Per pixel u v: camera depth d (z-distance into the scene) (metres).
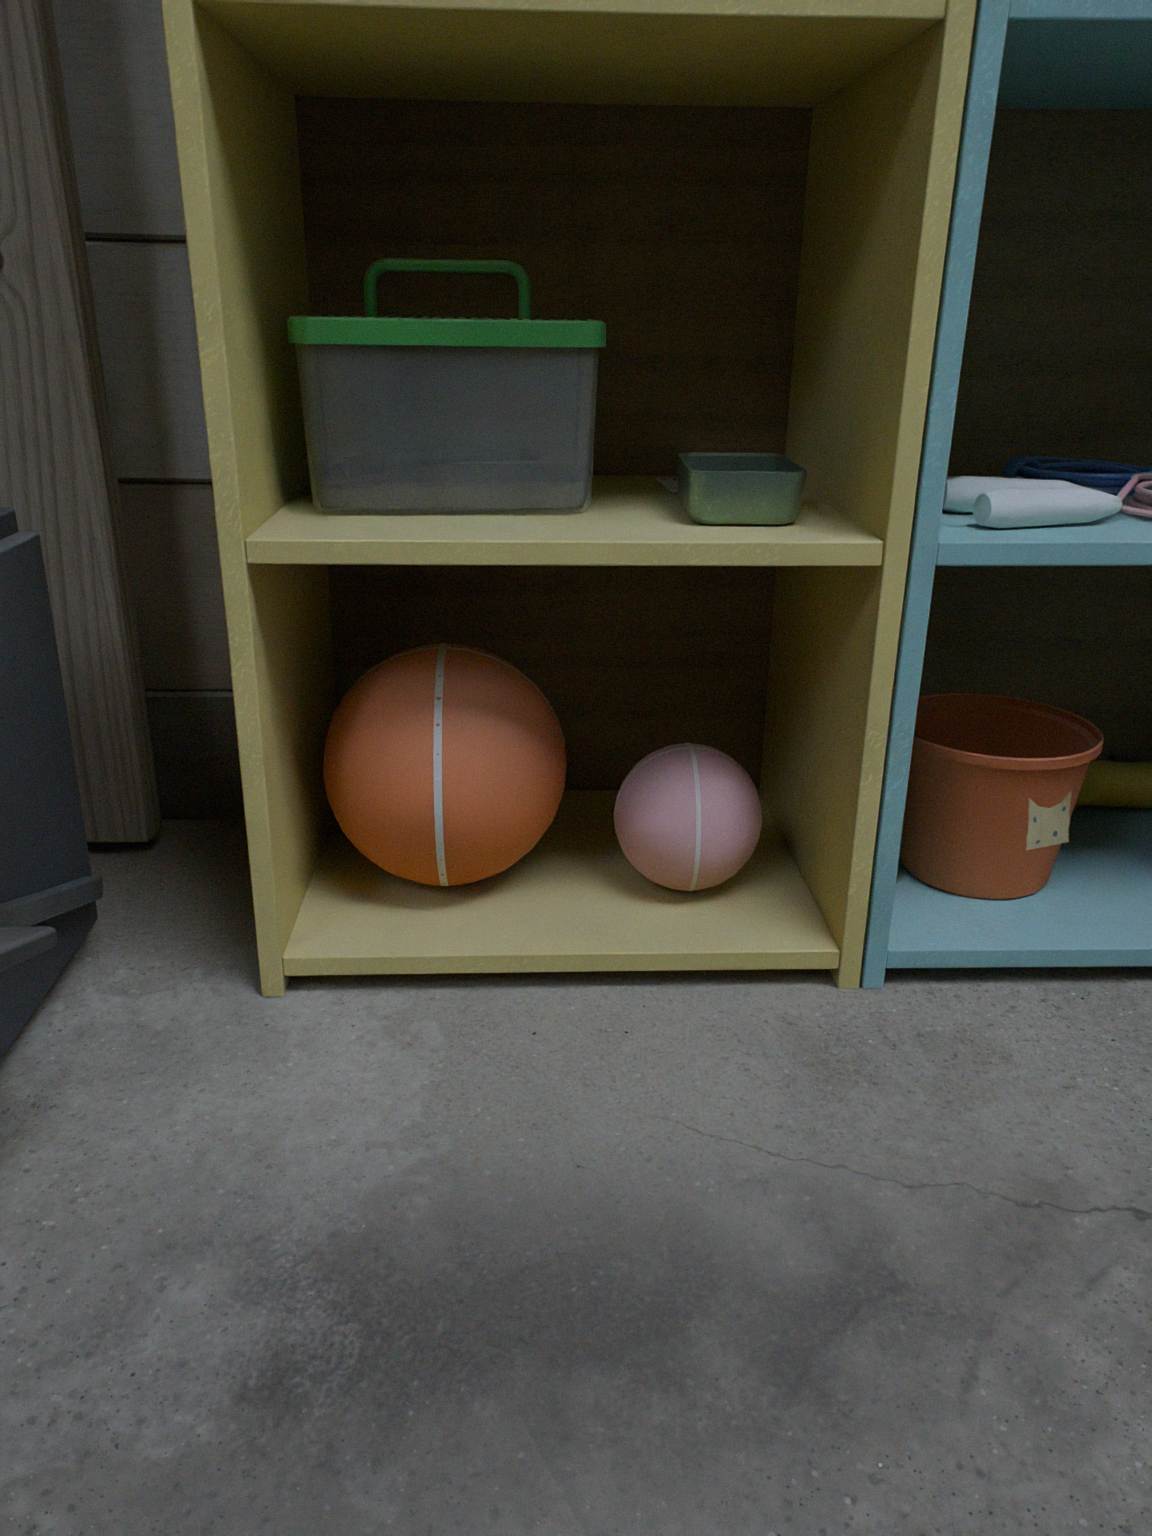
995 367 0.953
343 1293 0.562
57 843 0.780
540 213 0.897
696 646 1.025
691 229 0.906
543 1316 0.551
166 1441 0.491
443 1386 0.516
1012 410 0.965
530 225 0.900
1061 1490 0.477
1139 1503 0.473
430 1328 0.544
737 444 0.965
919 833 0.887
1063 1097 0.709
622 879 0.902
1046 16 0.613
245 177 0.704
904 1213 0.617
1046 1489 0.477
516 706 0.819
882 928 0.800
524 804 0.817
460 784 0.790
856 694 0.766
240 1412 0.503
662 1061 0.736
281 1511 0.464
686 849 0.829
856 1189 0.632
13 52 0.788
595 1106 0.694
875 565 0.712
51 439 0.875
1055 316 0.941
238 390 0.679
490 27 0.637
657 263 0.913
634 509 0.808
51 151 0.808
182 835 1.038
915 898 0.880
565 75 0.766
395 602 0.999
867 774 0.758
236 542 0.687
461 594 0.999
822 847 0.854
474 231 0.900
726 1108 0.694
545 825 0.856
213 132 0.631
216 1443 0.491
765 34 0.646
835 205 0.817
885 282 0.706
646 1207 0.617
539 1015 0.782
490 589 0.999
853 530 0.740
